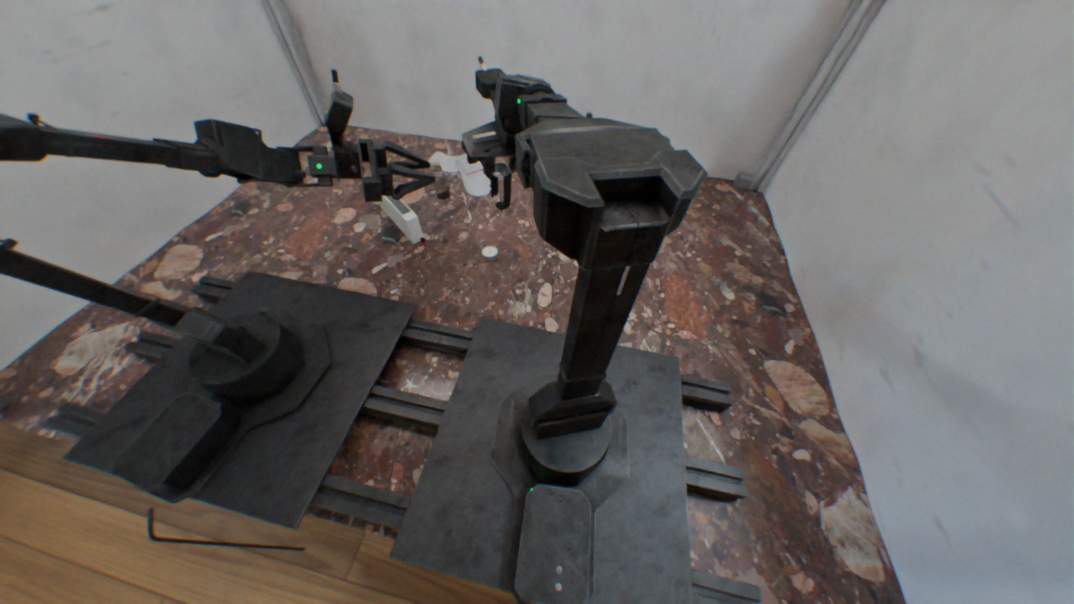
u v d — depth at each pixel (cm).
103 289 34.4
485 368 59.3
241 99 92.6
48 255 63.3
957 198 48.2
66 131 30.1
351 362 59.1
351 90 111.5
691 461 51.5
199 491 45.9
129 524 103.2
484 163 56.7
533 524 40.9
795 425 59.6
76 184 65.3
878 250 59.8
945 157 50.9
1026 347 37.7
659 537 44.9
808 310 74.8
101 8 64.1
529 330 64.5
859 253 63.8
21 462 112.3
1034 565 34.0
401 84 106.5
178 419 46.9
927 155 53.7
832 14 74.5
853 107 72.4
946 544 41.6
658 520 46.1
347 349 60.6
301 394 54.3
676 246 87.5
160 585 94.8
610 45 87.7
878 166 63.0
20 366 60.9
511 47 92.8
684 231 91.4
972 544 39.1
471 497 47.1
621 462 49.7
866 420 55.7
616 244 19.5
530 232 88.8
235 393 49.8
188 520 104.5
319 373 56.6
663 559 43.5
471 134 54.0
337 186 98.4
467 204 95.3
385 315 65.5
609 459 49.9
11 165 57.3
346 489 47.6
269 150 46.3
